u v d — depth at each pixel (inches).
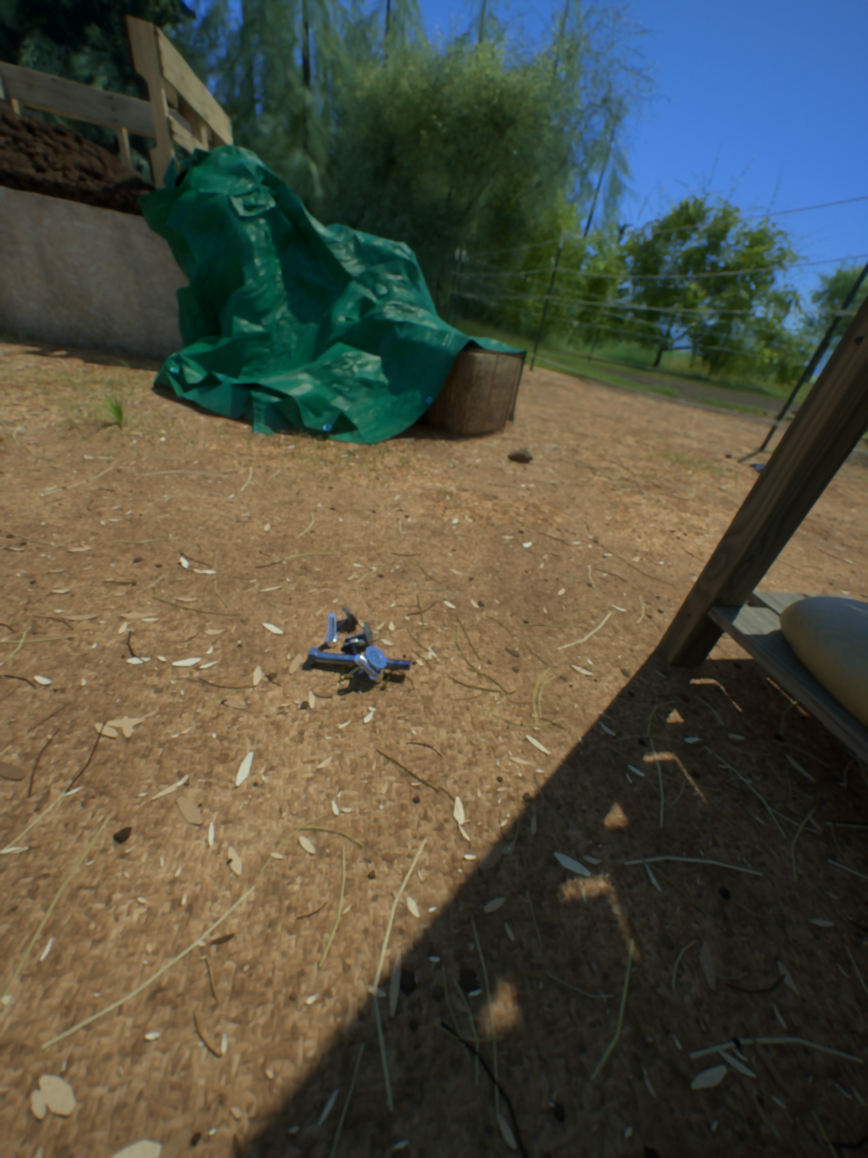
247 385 59.13
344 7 407.23
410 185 407.90
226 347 73.40
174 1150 9.46
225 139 91.75
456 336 64.34
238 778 16.69
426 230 401.90
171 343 83.65
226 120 91.84
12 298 75.71
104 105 90.27
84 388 57.21
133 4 365.83
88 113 90.51
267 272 75.21
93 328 80.16
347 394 65.89
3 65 85.02
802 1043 12.82
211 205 69.54
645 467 74.78
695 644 26.65
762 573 23.88
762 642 22.15
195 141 76.83
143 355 83.97
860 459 135.54
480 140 306.99
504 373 71.00
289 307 79.86
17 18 371.61
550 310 533.63
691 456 87.56
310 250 81.47
